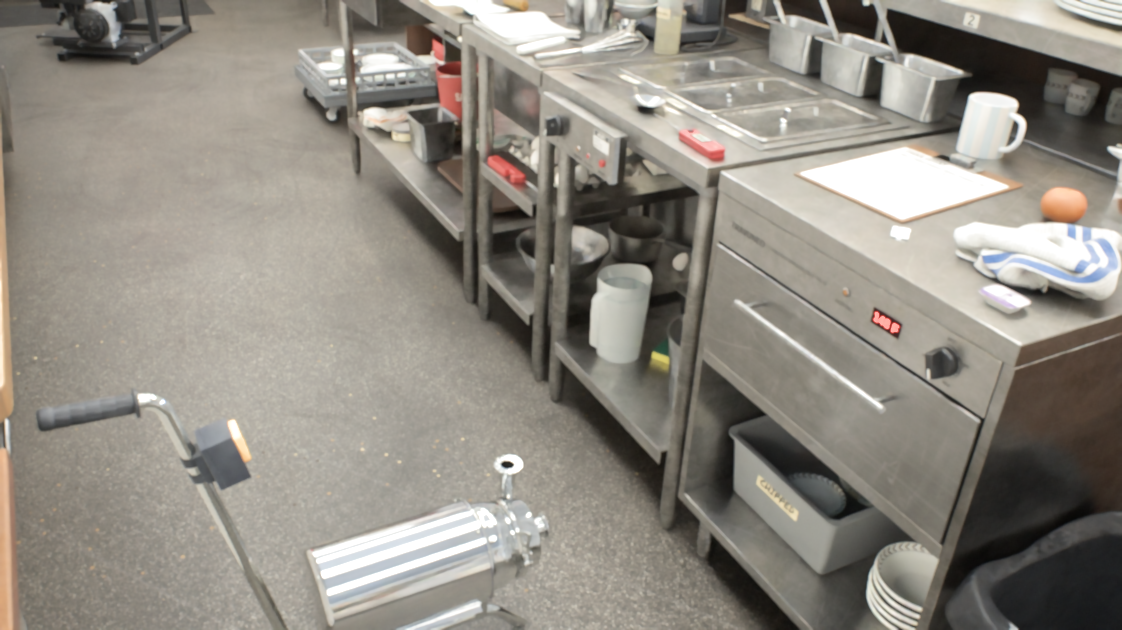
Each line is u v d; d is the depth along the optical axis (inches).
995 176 64.41
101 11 196.46
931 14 76.91
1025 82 86.19
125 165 151.55
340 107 181.37
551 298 102.58
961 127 74.42
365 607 60.01
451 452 91.33
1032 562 53.56
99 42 200.04
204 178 148.18
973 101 66.79
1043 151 70.66
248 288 117.99
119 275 119.59
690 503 76.42
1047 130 74.11
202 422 93.88
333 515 83.04
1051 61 84.31
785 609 67.46
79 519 81.35
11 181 144.13
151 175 148.38
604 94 77.75
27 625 71.29
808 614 66.29
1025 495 52.86
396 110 147.77
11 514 32.81
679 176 78.46
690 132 68.08
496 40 91.84
